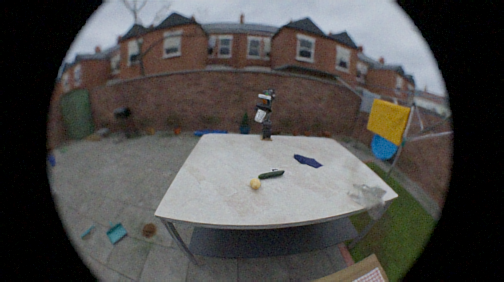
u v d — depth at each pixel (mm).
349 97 3852
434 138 1324
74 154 2034
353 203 666
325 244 943
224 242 991
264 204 696
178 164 2387
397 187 1794
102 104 3237
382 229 1108
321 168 1028
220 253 893
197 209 629
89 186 1366
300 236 1053
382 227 1135
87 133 3128
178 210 603
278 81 3587
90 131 3286
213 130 3869
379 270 413
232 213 631
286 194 768
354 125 4313
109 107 3339
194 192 737
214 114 3872
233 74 3438
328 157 1201
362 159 2889
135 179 1833
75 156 1972
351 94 3808
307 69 3915
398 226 1050
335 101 3904
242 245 979
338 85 3675
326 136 4131
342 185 829
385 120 979
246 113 3641
